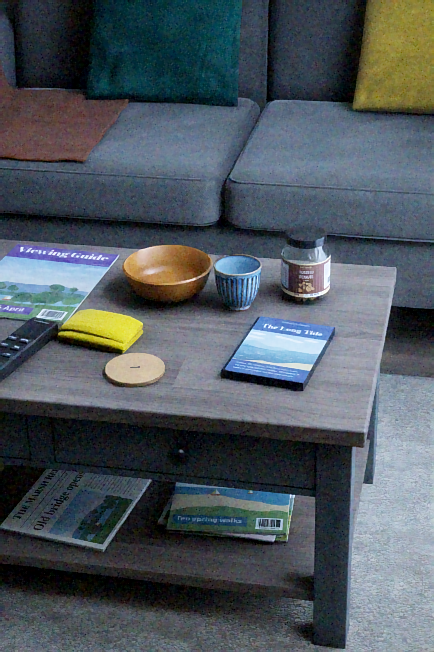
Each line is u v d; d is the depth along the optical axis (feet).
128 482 7.583
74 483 7.587
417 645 6.836
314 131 9.787
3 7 11.313
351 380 6.483
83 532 7.170
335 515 6.418
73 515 7.310
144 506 7.414
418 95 9.917
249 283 7.040
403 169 9.081
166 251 7.490
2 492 7.568
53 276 7.579
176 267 7.497
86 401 6.360
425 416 8.811
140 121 10.114
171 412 6.254
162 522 7.223
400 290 9.310
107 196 9.308
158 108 10.329
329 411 6.229
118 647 6.866
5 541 7.157
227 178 9.219
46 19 10.872
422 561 7.443
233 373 6.497
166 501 7.452
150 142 9.702
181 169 9.223
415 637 6.890
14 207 9.519
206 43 10.155
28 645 6.896
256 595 7.213
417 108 9.983
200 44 10.161
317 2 10.373
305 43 10.511
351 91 10.553
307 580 6.806
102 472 6.638
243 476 6.461
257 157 9.357
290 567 6.903
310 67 10.561
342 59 10.476
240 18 10.275
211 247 9.462
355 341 6.839
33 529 7.204
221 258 7.186
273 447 6.336
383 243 9.174
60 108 10.298
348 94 10.567
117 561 6.979
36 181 9.371
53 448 6.632
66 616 7.092
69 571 7.431
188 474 6.528
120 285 7.491
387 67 9.922
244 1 10.498
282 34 10.534
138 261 7.419
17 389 6.476
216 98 10.273
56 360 6.728
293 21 10.472
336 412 6.220
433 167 9.078
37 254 7.855
